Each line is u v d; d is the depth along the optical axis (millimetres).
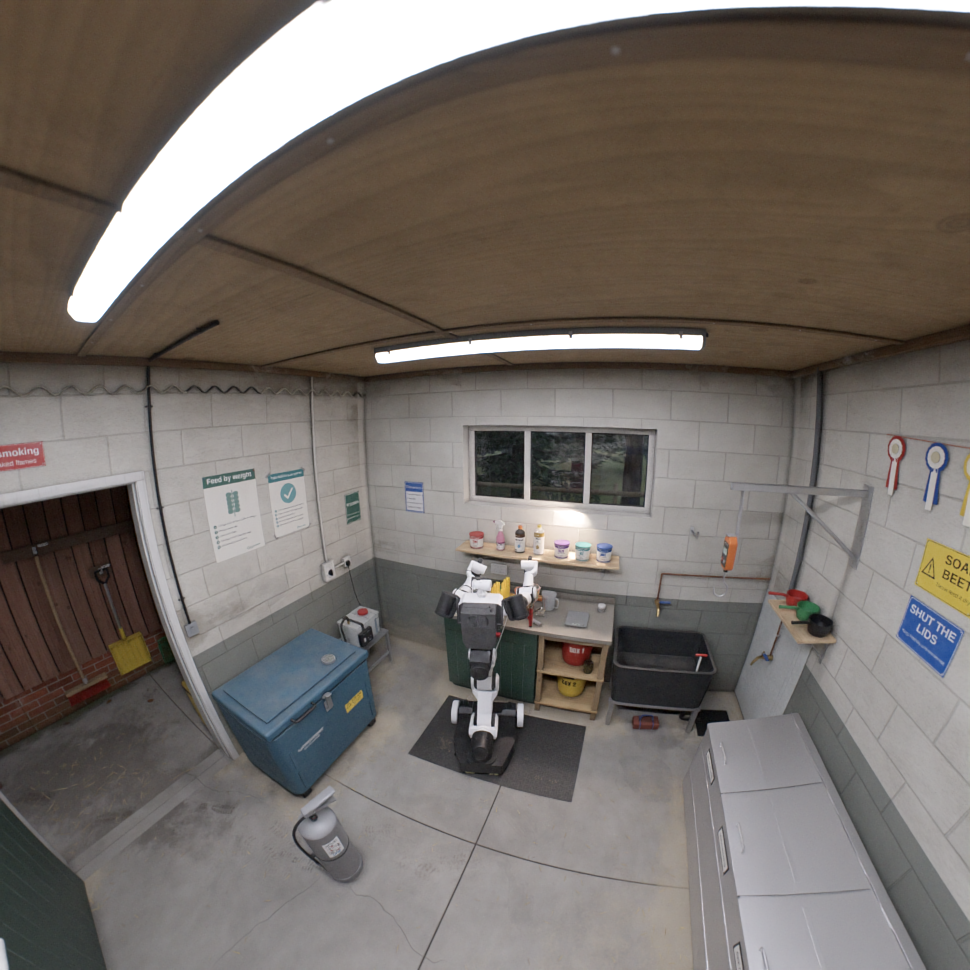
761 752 1227
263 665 1920
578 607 2725
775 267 661
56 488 920
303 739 1612
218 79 189
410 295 1083
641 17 169
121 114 181
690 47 185
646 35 183
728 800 1046
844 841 637
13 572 1264
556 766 1989
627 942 800
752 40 158
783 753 1162
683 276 837
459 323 1475
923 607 767
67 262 391
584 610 2673
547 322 1417
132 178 280
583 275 916
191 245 504
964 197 221
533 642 2476
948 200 241
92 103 152
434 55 186
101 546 1986
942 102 131
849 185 310
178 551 1580
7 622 1175
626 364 2388
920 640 744
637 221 592
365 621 2892
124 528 2198
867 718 898
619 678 2238
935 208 267
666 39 183
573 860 1278
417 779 1862
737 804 1008
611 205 546
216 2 118
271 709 1554
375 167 426
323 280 851
